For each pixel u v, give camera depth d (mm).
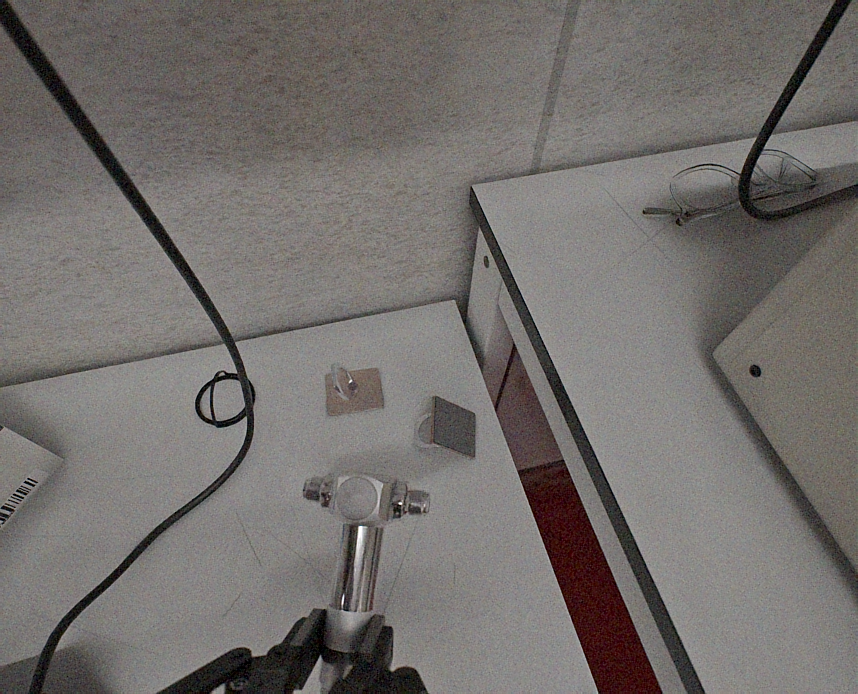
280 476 426
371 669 218
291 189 371
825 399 227
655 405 295
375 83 319
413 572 385
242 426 452
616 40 333
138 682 348
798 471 251
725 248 362
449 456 435
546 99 358
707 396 298
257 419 455
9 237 349
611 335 322
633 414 292
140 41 269
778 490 267
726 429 286
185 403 464
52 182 323
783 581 243
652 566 247
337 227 413
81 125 197
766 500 264
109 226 361
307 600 375
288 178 363
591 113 377
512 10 301
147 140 315
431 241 454
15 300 398
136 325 455
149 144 317
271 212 384
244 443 422
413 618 368
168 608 372
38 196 329
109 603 374
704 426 287
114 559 391
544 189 398
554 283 345
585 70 346
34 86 275
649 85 369
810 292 223
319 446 441
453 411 433
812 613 236
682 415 291
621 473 273
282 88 308
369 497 260
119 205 349
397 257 461
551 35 320
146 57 276
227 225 385
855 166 410
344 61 303
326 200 387
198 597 376
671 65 359
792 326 236
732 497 265
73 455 438
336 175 370
